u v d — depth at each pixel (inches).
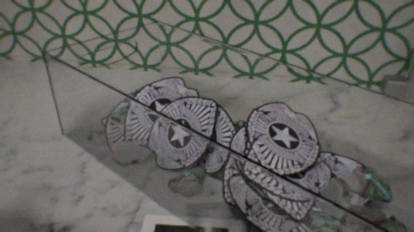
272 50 24.13
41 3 25.02
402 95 23.13
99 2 24.33
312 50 23.71
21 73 25.96
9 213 15.25
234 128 14.76
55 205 15.63
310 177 14.72
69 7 24.85
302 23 22.93
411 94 22.94
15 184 16.67
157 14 24.12
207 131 16.14
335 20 22.52
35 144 19.15
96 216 15.14
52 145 19.09
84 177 17.09
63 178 17.02
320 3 22.15
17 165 17.76
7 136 19.72
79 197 16.03
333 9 22.21
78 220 14.96
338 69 24.08
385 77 23.35
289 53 24.05
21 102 22.66
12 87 24.25
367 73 23.91
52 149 18.81
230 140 15.06
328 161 15.80
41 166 17.71
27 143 19.22
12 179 16.95
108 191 16.34
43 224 14.78
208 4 23.25
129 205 15.65
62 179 16.97
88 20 25.11
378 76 23.89
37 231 14.49
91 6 24.56
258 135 14.78
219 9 23.31
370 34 22.62
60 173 17.31
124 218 15.06
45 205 15.63
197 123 16.48
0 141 19.35
